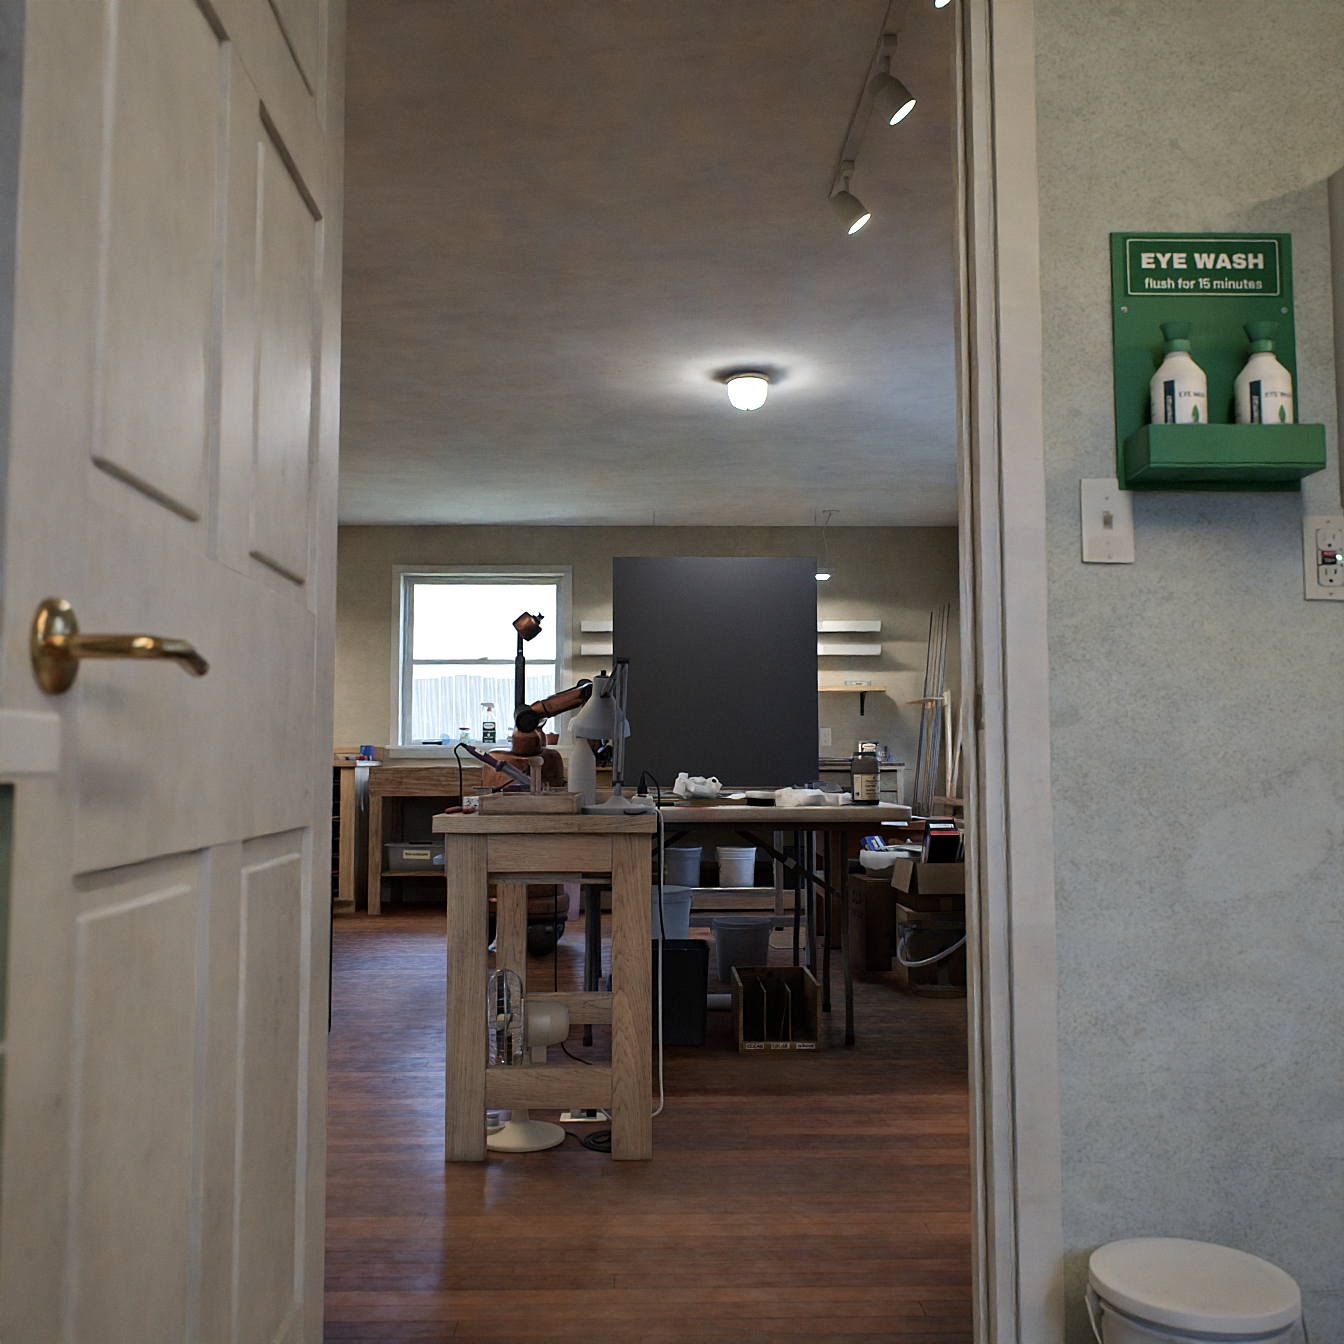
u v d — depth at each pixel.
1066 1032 1.621
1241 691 1.657
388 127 3.051
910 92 2.896
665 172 3.285
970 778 1.681
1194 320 1.687
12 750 0.591
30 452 0.767
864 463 6.469
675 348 4.676
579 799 2.891
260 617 1.279
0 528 0.740
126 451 0.931
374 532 8.117
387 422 5.679
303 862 1.502
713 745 5.326
